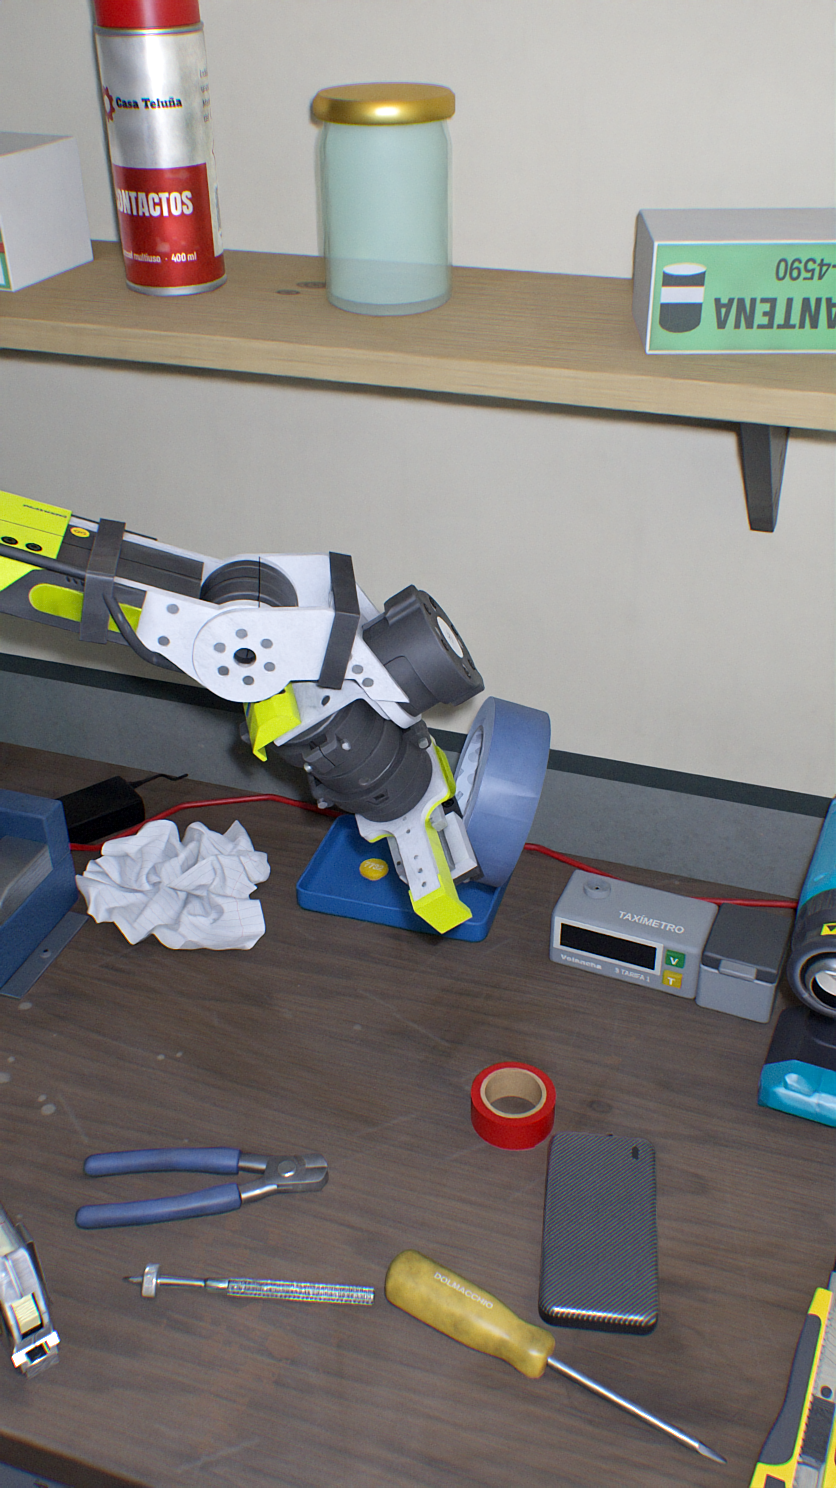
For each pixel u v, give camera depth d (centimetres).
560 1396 75.0
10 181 86.2
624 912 101.5
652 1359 76.8
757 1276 81.2
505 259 91.8
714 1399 74.8
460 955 105.4
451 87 87.2
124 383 106.9
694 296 73.6
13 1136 91.0
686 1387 75.4
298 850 116.9
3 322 83.9
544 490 99.7
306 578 75.8
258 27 89.2
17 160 86.4
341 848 116.4
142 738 126.2
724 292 73.5
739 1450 72.4
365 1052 97.0
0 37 95.5
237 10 89.1
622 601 102.3
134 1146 90.1
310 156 92.5
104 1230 84.6
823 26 78.6
